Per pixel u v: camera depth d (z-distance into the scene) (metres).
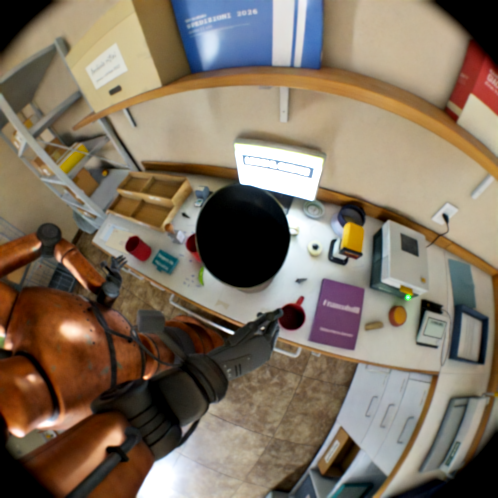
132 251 0.622
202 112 0.563
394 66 0.183
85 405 0.178
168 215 0.753
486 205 0.246
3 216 0.843
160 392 0.119
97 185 1.073
